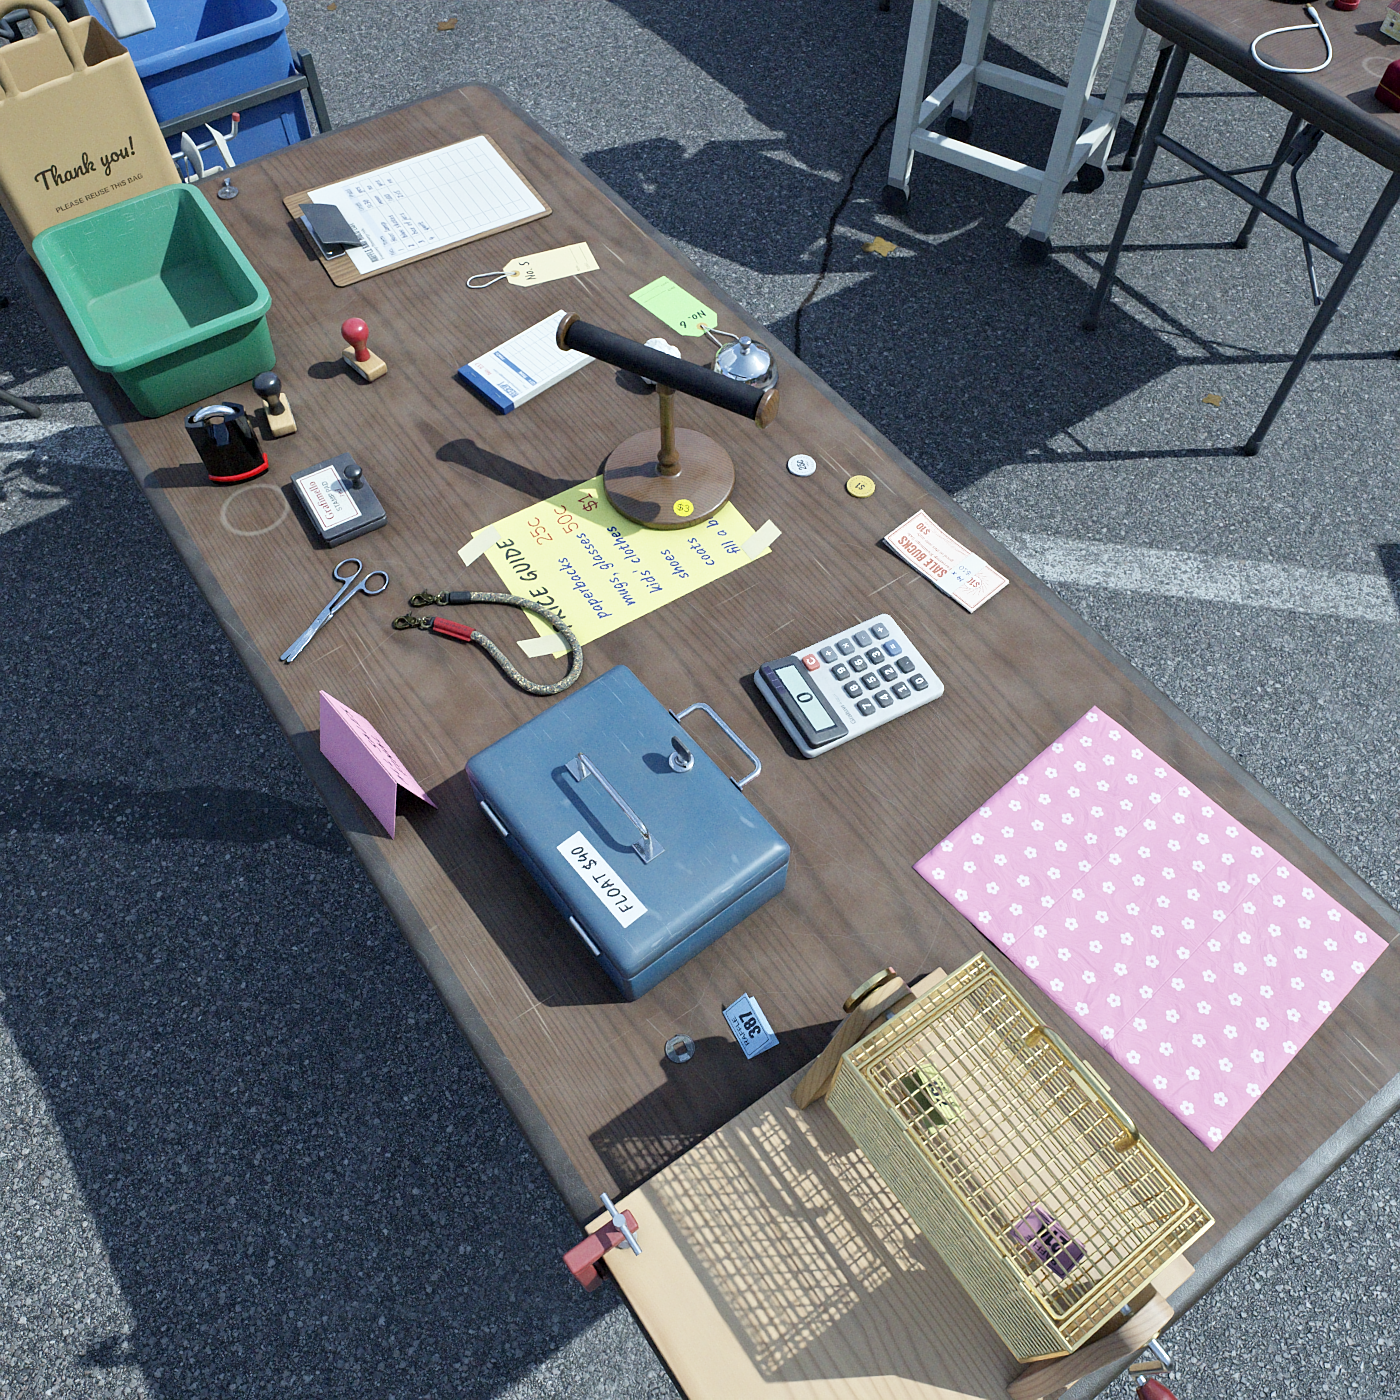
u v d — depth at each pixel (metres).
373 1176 1.618
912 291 2.635
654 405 1.389
